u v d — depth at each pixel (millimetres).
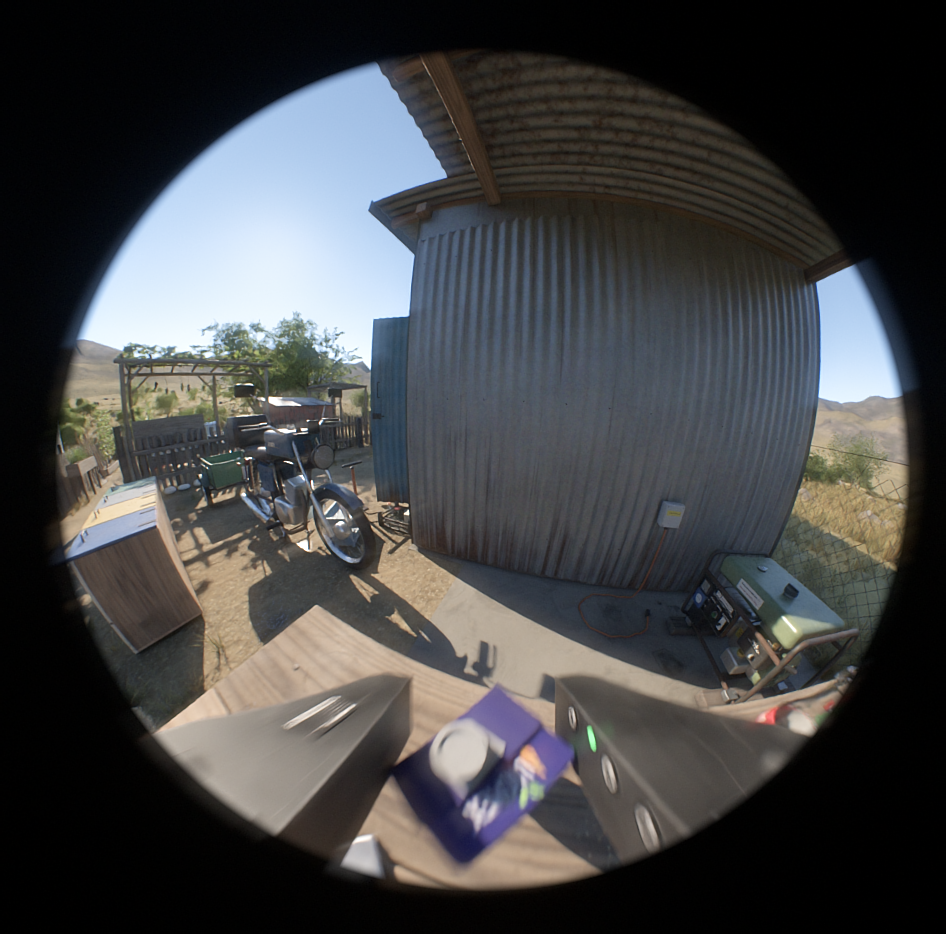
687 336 778
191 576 767
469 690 178
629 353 898
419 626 954
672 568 1068
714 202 398
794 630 250
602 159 455
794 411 603
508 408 1158
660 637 807
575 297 907
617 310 859
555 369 1033
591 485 1126
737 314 621
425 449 1380
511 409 1156
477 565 1474
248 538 1346
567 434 1104
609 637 872
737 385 726
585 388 1017
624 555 1148
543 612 1074
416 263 1080
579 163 515
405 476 2264
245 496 1437
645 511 1055
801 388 555
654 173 418
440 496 1441
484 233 925
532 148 484
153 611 338
